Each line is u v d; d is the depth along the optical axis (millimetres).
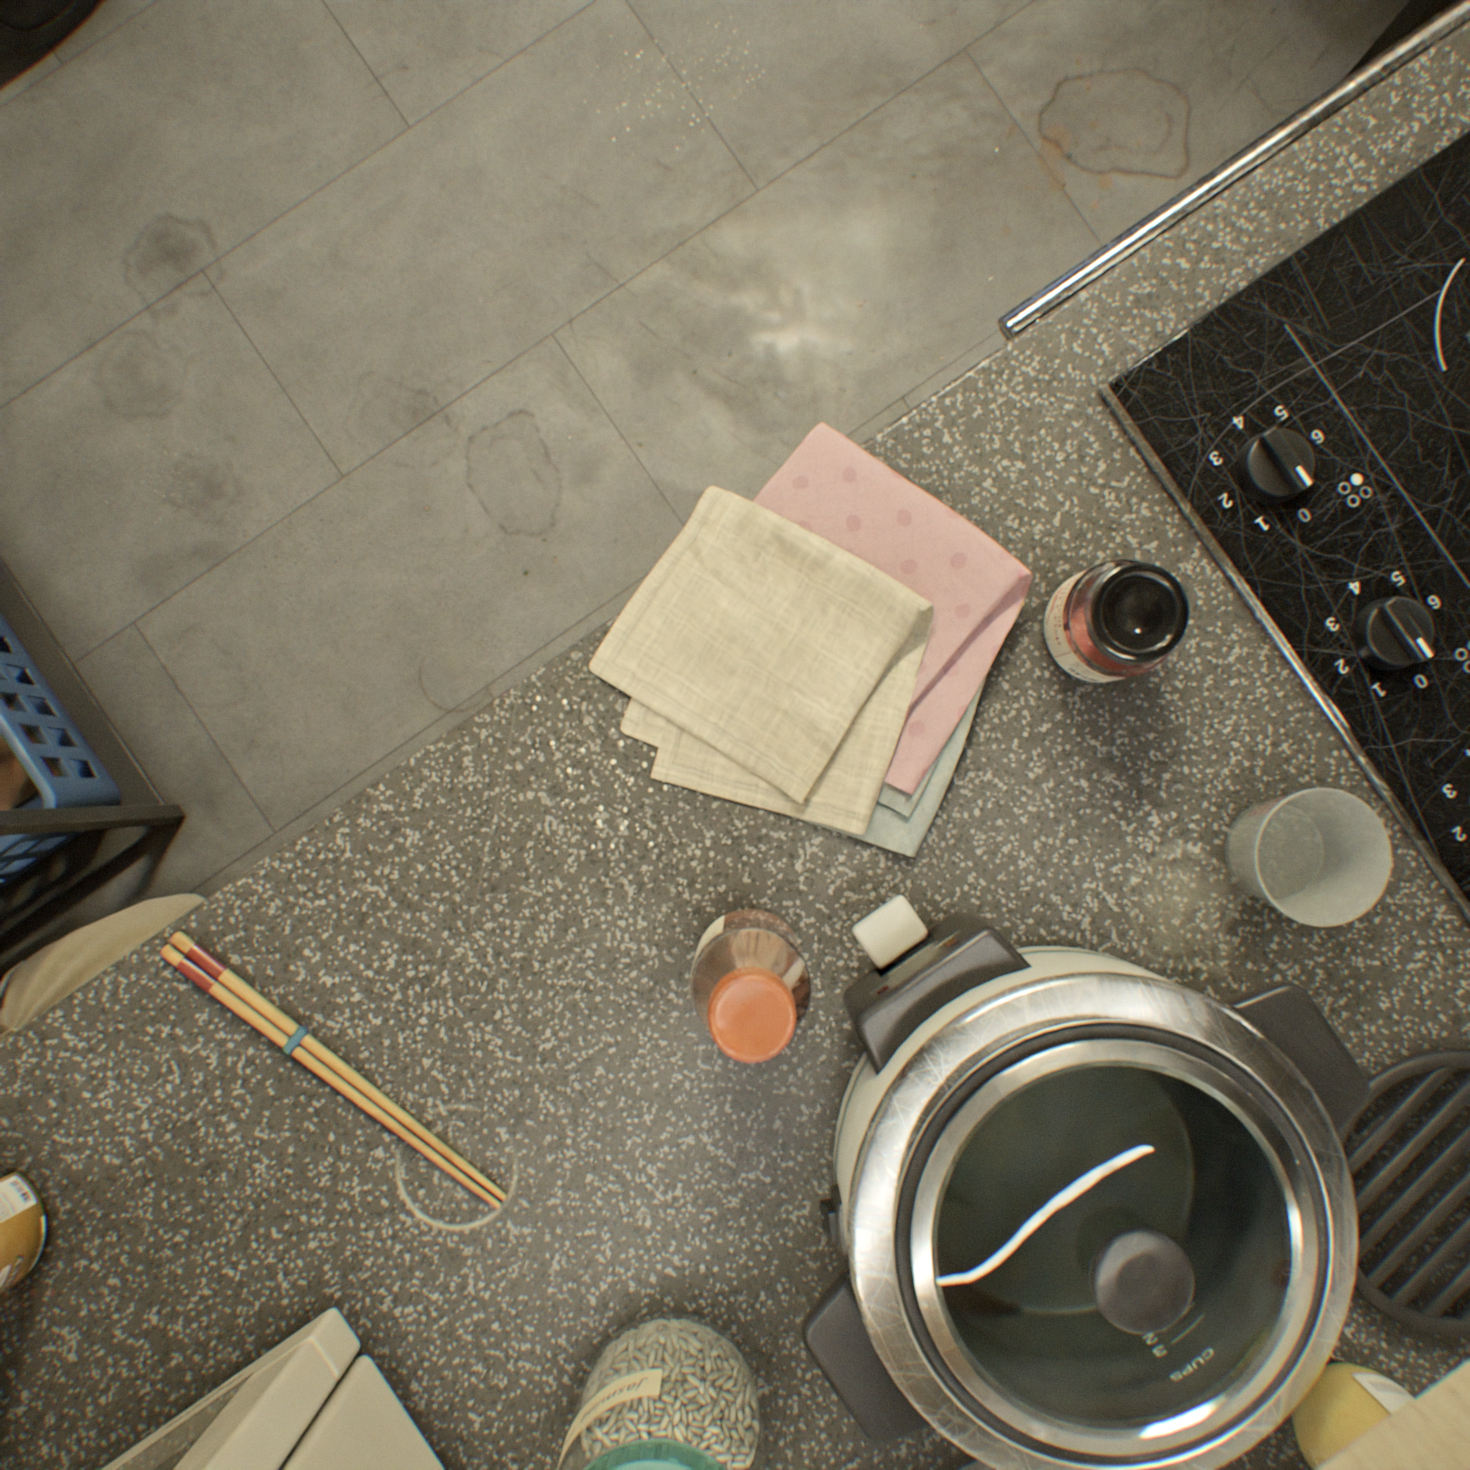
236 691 1709
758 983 599
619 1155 789
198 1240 788
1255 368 798
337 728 1708
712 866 795
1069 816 795
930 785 788
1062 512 801
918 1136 623
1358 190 807
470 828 796
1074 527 801
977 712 797
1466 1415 267
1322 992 792
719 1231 788
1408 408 797
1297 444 779
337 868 795
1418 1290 772
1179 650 798
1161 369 798
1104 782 796
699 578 793
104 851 1664
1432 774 790
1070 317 805
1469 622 793
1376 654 776
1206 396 797
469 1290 787
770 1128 790
